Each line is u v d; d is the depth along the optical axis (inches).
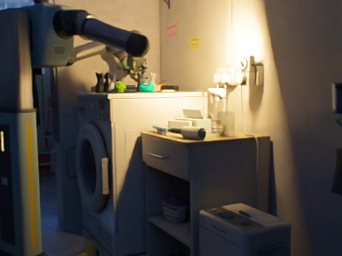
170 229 80.70
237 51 85.95
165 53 113.38
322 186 68.55
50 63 77.83
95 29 71.23
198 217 72.60
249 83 78.17
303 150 71.72
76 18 72.79
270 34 77.11
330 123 66.36
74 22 73.18
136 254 90.38
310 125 70.01
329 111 66.39
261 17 78.97
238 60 85.84
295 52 71.97
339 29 63.80
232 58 87.56
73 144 107.58
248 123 84.25
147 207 88.16
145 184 89.03
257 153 75.99
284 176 76.15
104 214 91.85
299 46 71.09
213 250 67.08
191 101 92.26
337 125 65.20
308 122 70.35
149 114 88.02
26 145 75.00
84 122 100.79
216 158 73.14
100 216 94.38
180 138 75.26
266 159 78.17
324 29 66.28
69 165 107.61
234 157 74.85
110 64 110.01
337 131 65.27
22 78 74.24
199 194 72.26
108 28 70.49
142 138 86.49
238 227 61.69
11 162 75.32
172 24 108.94
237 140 74.80
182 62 105.72
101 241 95.10
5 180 76.97
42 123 226.95
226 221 64.34
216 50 92.44
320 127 68.17
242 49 84.50
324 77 66.85
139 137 87.41
